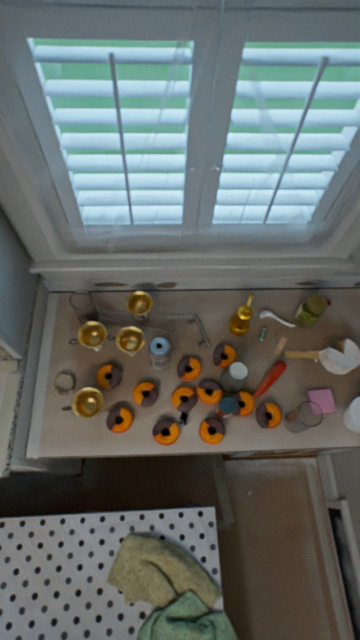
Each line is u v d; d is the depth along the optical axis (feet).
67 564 3.244
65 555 3.273
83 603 3.123
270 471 5.816
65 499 5.548
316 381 3.841
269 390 3.782
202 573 3.197
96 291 4.267
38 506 5.494
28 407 3.551
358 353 3.775
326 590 5.133
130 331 3.790
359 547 4.758
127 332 3.787
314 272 4.055
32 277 3.728
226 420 3.631
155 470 5.770
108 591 3.165
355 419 3.386
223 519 5.490
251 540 5.377
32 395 3.667
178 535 3.370
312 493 5.681
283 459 5.904
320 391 3.756
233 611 4.993
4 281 3.056
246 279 4.141
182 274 4.004
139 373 3.824
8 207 2.954
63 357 3.879
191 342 4.001
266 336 4.060
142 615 3.098
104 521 3.403
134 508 5.518
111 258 3.684
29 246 3.436
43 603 3.116
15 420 3.236
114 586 3.169
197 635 2.915
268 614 4.991
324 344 4.036
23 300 3.473
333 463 5.443
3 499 5.522
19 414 3.324
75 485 5.640
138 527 3.390
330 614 5.014
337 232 3.411
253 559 5.270
